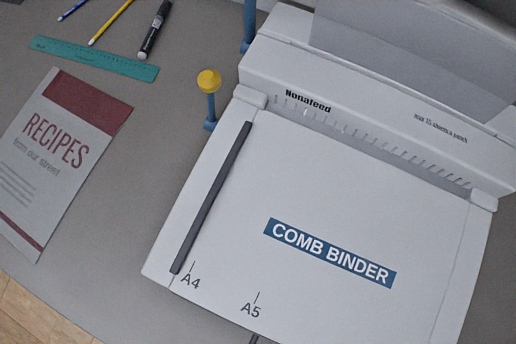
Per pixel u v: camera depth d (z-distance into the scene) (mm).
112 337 422
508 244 458
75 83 541
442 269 378
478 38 281
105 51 563
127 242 463
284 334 359
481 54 296
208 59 554
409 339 354
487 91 335
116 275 449
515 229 465
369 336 356
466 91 353
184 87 538
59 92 536
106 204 479
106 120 518
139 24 581
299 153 423
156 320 431
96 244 461
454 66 330
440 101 393
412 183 411
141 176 492
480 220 396
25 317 1236
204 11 588
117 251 459
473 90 346
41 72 553
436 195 406
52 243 461
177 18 584
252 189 409
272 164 419
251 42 460
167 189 487
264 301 370
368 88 401
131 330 426
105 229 468
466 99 365
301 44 424
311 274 379
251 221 398
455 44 303
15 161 498
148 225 471
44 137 510
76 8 596
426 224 395
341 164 419
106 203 480
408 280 375
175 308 436
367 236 392
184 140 510
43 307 1253
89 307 434
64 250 458
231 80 541
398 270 379
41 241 459
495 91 328
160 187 487
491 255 454
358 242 390
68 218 472
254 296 372
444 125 387
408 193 407
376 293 371
